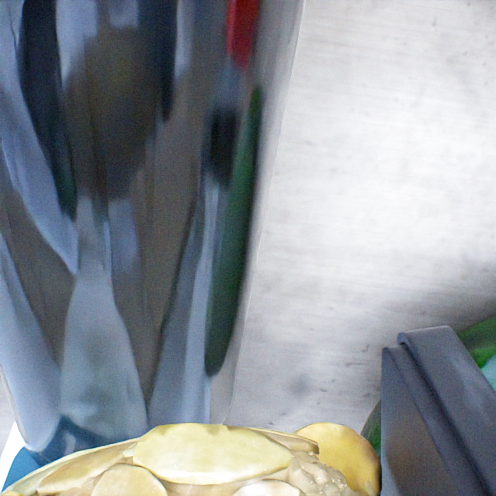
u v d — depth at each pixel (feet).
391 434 0.229
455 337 0.212
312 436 0.240
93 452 0.232
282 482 0.200
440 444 0.178
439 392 0.190
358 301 0.684
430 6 0.493
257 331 0.717
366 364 0.745
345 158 0.578
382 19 0.500
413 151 0.571
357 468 0.242
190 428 0.223
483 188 0.593
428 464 0.187
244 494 0.196
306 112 0.551
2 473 0.578
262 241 0.638
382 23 0.502
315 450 0.231
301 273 0.663
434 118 0.551
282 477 0.210
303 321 0.705
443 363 0.201
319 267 0.657
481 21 0.499
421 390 0.197
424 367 0.200
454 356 0.203
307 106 0.547
